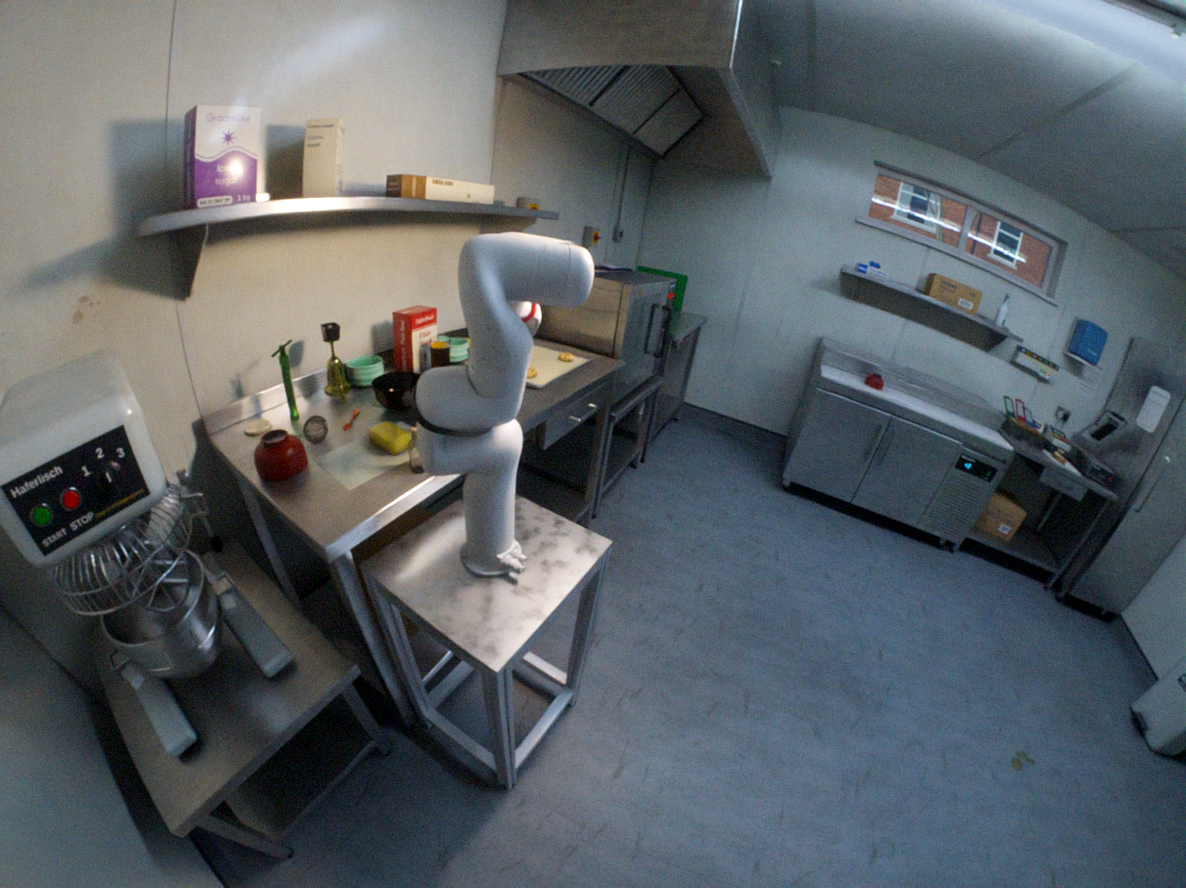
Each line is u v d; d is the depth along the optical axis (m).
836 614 1.775
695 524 2.274
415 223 1.253
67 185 0.307
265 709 0.599
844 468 2.384
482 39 1.065
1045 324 1.880
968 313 1.991
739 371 3.160
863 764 1.109
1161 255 1.064
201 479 0.852
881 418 2.160
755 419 3.259
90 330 0.468
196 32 0.366
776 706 1.342
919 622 1.739
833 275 2.546
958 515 2.120
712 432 3.354
